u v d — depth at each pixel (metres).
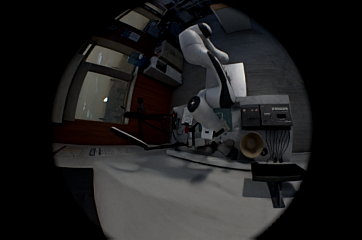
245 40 1.029
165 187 0.390
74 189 0.121
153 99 1.941
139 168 0.587
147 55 1.677
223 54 0.476
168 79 1.888
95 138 1.016
